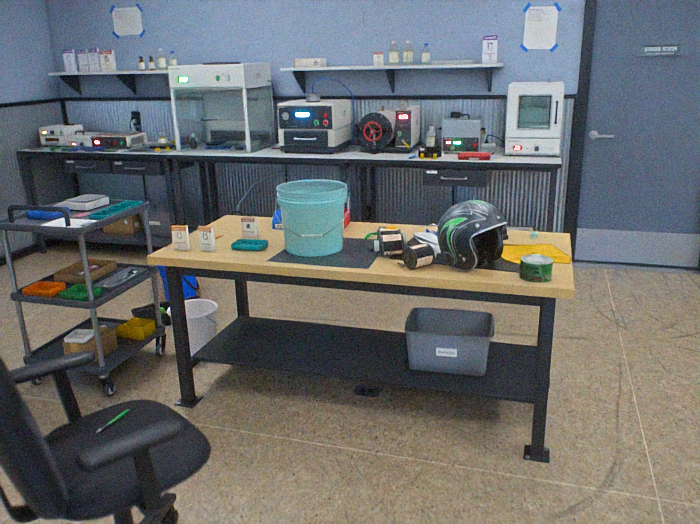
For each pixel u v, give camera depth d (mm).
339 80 4927
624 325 3770
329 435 2761
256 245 2897
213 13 5064
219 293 4455
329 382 3207
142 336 3372
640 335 3634
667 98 4391
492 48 4397
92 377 3322
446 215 2491
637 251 4761
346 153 4591
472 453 2611
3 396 1360
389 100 4837
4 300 4432
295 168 5248
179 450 1816
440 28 4590
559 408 2920
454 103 4704
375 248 2680
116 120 5612
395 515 2273
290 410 2963
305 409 2968
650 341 3557
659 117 4442
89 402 3080
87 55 5393
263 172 5342
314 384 3191
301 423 2857
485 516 2257
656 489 2370
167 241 5141
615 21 4341
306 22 4865
